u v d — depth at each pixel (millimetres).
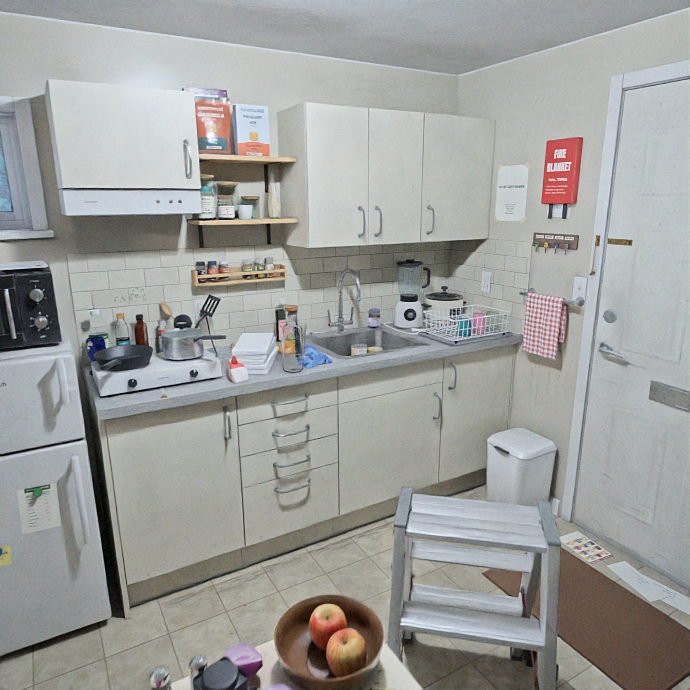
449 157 2731
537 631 1387
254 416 2219
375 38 2329
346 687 938
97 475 2528
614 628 2073
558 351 2688
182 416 2064
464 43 2411
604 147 2316
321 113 2338
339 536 2661
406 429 2657
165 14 2014
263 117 2370
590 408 2571
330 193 2446
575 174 2432
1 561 1844
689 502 2218
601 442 2544
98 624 2115
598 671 1892
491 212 2949
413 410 2652
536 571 1596
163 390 2047
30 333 1836
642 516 2411
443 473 2861
